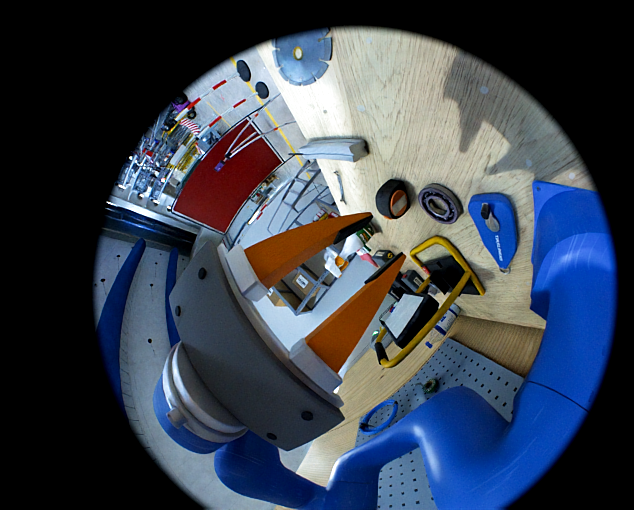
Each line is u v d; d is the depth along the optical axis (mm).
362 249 776
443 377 352
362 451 91
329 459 272
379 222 415
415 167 137
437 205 184
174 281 2315
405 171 160
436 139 60
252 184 1163
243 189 1090
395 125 69
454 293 244
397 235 410
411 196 213
